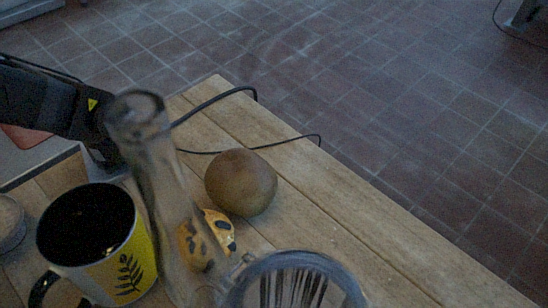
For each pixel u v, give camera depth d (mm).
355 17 2412
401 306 423
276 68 2076
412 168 1670
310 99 1929
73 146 652
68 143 655
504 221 1514
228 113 604
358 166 1670
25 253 451
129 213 403
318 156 554
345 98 1940
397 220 491
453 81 2044
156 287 430
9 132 662
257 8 2451
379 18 2412
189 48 2171
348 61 2130
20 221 440
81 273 332
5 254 450
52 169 528
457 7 2518
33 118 353
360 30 2323
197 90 636
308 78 2031
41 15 2348
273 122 594
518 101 1957
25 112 343
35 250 454
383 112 1883
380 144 1753
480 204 1562
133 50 2149
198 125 586
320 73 2059
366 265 452
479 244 1449
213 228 431
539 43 2283
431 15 2449
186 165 539
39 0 2308
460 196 1584
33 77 342
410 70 2094
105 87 1952
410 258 458
